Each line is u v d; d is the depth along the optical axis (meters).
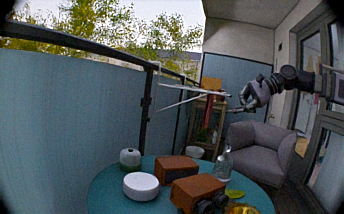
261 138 1.814
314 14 1.353
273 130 1.770
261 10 2.408
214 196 0.396
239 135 1.626
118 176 0.504
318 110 1.506
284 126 2.460
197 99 2.319
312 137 1.579
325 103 1.365
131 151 0.560
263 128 1.855
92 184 0.427
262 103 0.504
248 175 1.451
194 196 0.357
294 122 2.251
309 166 1.494
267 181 1.308
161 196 0.441
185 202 0.374
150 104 0.990
